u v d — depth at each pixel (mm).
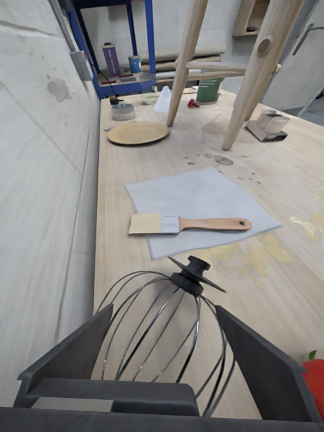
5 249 112
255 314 161
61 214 195
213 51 1278
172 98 421
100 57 1376
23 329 109
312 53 1491
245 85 264
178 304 169
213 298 173
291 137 405
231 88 1809
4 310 100
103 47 918
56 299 148
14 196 132
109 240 235
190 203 272
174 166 357
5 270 108
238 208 256
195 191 292
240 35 1293
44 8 358
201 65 316
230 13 1252
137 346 80
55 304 145
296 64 1556
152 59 759
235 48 1468
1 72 158
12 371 95
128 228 248
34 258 135
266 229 226
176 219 233
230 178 312
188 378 134
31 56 232
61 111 289
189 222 229
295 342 144
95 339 81
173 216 238
